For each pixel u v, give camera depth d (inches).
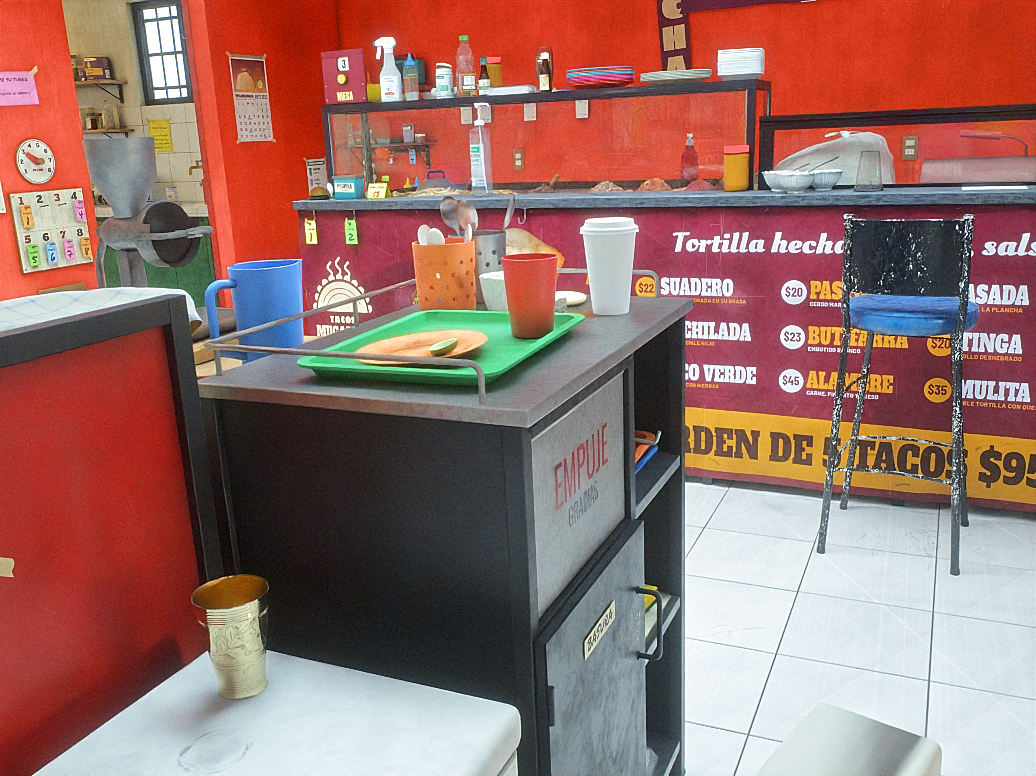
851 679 86.11
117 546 42.61
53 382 38.95
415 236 142.59
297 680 40.92
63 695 40.47
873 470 106.76
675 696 72.03
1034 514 119.59
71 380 39.75
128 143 71.06
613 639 52.62
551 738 44.91
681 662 71.09
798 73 187.51
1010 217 109.71
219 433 48.43
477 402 41.77
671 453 67.10
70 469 40.01
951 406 117.50
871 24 179.23
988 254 111.62
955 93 175.48
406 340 51.57
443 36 222.46
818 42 184.38
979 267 112.37
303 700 39.43
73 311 63.95
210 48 196.23
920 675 86.25
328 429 45.82
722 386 128.90
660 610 55.95
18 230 158.09
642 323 57.09
